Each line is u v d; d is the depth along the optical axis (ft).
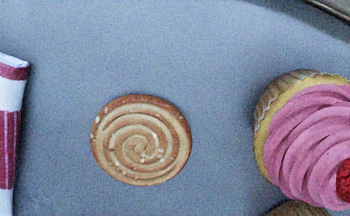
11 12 0.457
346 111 0.397
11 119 0.494
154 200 0.636
